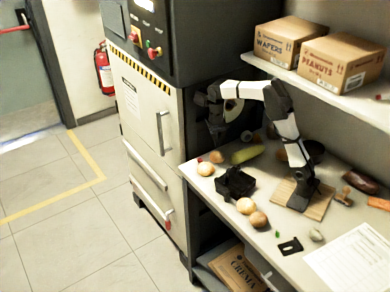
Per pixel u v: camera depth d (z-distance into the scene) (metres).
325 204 1.331
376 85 1.197
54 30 2.852
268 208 1.337
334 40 1.211
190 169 1.523
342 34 1.252
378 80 1.225
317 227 1.260
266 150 1.615
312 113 1.595
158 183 1.941
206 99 1.390
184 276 2.109
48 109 3.286
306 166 1.275
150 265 2.174
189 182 1.496
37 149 3.128
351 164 1.518
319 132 1.603
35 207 2.577
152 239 2.328
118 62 1.819
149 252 2.249
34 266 2.186
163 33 1.287
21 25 2.785
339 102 1.116
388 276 1.102
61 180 2.801
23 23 2.786
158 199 2.115
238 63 1.504
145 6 1.320
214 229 2.139
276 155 1.547
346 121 1.457
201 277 1.913
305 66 1.223
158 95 1.556
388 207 1.309
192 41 1.309
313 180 1.309
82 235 2.367
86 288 2.062
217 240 2.166
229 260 1.956
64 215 2.511
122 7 1.536
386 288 1.071
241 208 1.306
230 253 2.011
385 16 1.172
